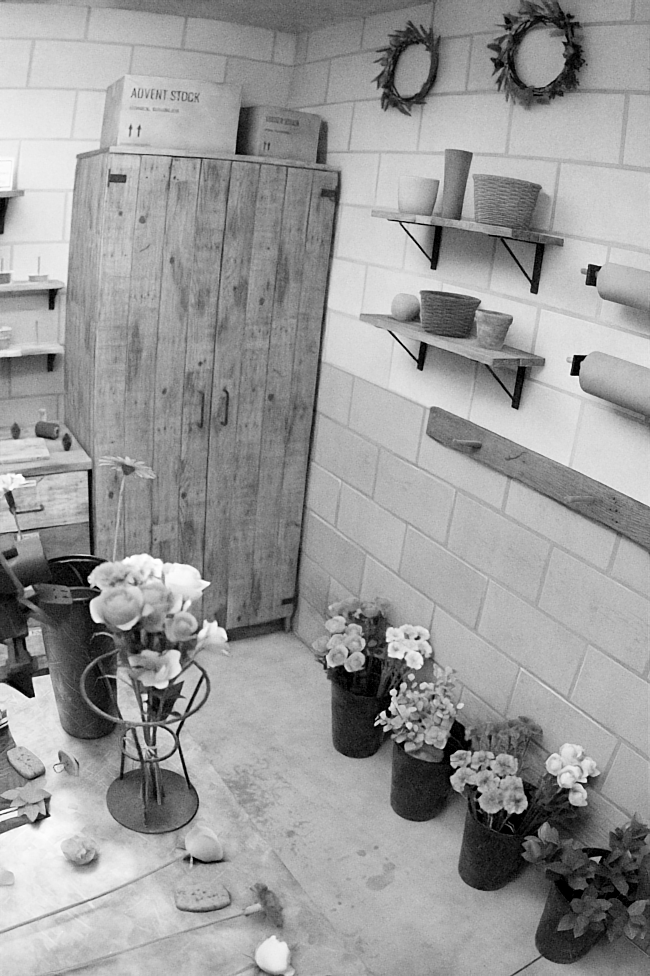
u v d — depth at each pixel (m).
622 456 1.705
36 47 2.135
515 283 1.923
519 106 1.792
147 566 0.948
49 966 0.733
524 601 2.043
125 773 1.105
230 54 2.550
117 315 2.264
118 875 0.910
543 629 1.989
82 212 2.324
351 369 2.624
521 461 1.960
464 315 1.942
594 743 1.852
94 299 2.235
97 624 1.084
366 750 2.473
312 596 3.048
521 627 2.061
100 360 2.289
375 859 2.047
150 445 2.504
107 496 2.481
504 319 1.815
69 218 2.492
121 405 2.390
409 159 2.208
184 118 2.187
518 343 1.949
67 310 2.577
